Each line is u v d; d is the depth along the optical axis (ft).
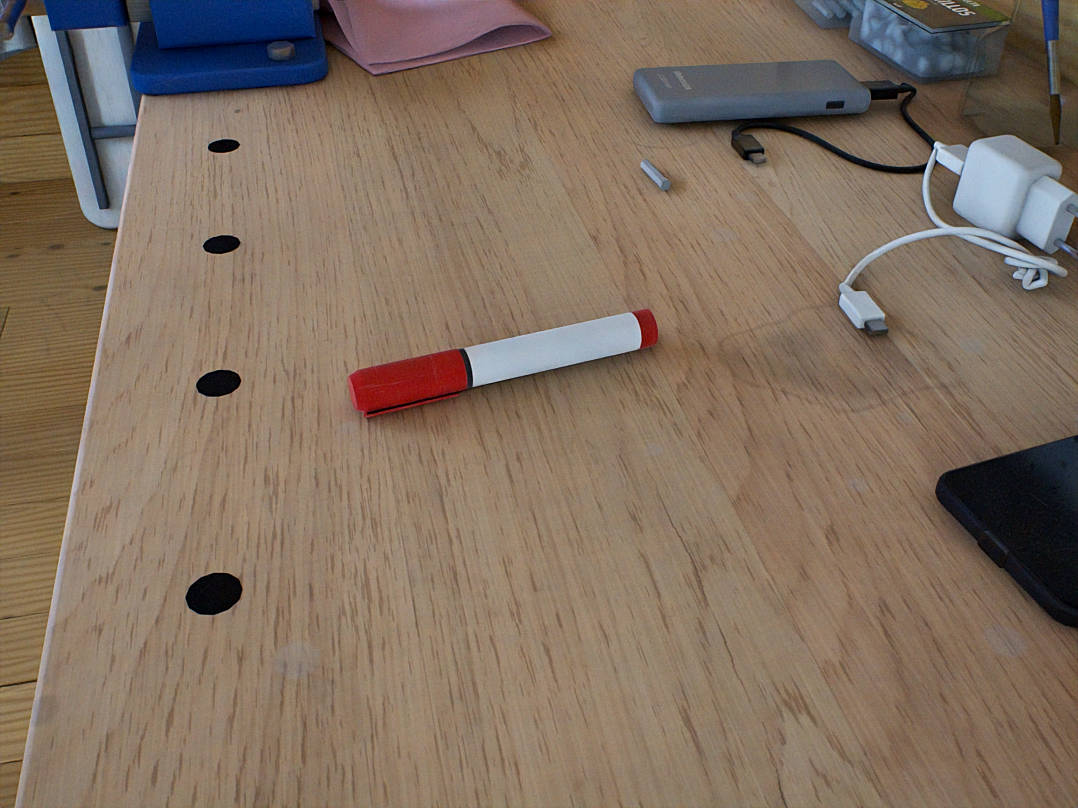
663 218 1.824
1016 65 2.389
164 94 2.239
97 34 6.912
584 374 1.470
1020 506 1.220
